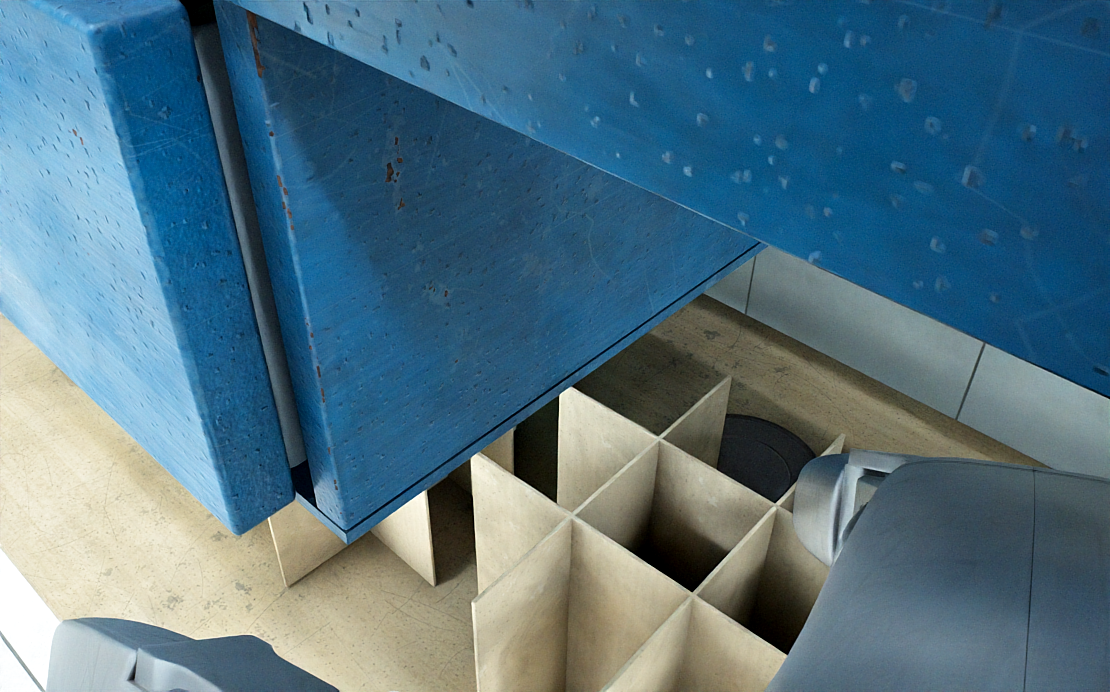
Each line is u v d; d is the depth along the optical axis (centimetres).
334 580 80.0
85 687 11.4
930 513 9.0
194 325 19.6
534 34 11.0
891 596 7.8
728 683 56.7
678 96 10.0
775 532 61.2
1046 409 90.4
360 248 19.9
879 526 9.0
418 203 20.6
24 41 17.8
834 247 9.5
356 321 20.8
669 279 30.1
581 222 25.3
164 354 20.6
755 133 9.5
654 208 27.6
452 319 23.2
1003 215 8.2
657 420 94.5
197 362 20.1
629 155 10.8
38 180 21.1
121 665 10.9
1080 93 7.3
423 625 76.7
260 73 16.5
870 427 93.8
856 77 8.5
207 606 78.0
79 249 21.3
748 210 10.0
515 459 90.5
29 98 19.0
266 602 78.3
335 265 19.6
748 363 101.0
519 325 25.3
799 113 9.1
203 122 17.8
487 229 22.6
